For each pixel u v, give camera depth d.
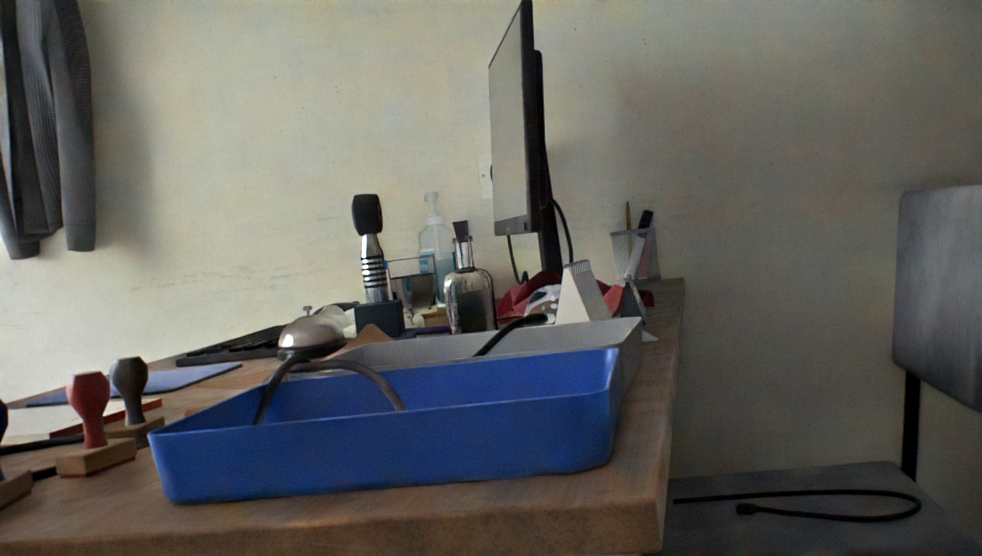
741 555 1.267
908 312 1.520
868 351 1.882
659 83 1.934
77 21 2.131
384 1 2.030
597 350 0.678
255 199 2.098
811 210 1.891
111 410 0.930
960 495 1.861
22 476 0.624
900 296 1.570
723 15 1.907
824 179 1.884
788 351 1.909
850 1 1.864
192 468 0.543
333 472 0.532
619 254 1.868
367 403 0.702
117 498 0.592
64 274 2.187
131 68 2.139
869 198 1.871
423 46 2.018
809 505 1.436
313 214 2.075
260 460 0.537
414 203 2.034
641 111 1.943
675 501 1.518
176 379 1.168
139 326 2.159
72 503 0.593
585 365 0.679
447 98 2.013
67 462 0.668
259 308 2.106
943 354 1.342
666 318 1.215
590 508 0.462
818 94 1.881
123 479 0.645
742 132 1.909
